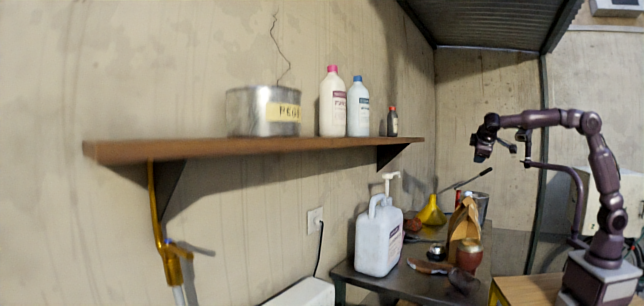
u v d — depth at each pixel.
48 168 0.269
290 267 0.746
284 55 0.694
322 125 0.697
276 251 0.697
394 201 1.466
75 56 0.291
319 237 0.866
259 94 0.439
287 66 0.706
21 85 0.225
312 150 0.817
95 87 0.326
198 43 0.481
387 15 1.320
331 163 0.908
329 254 0.922
